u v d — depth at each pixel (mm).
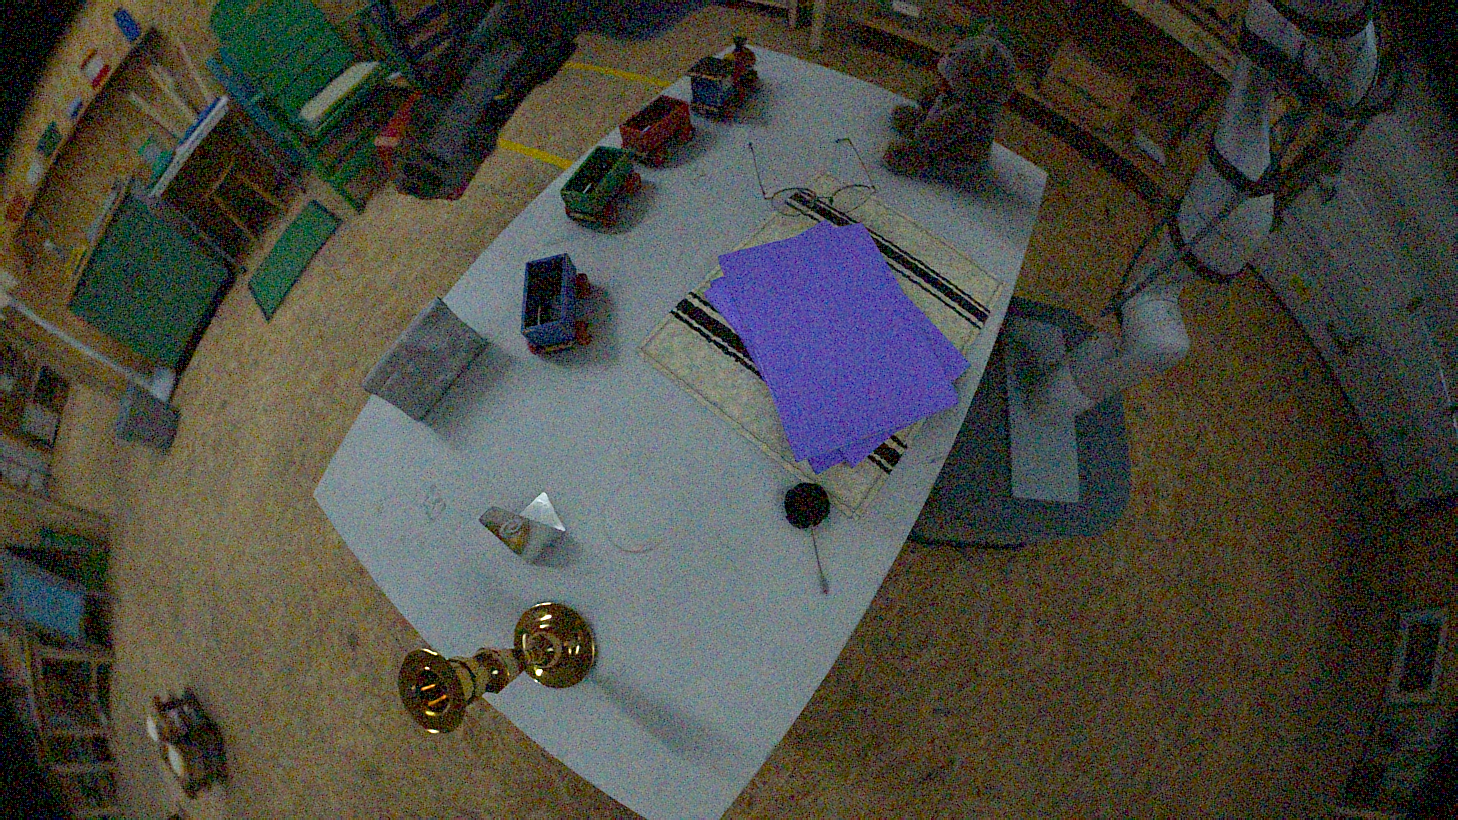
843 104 577
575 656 352
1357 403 925
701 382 435
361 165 1192
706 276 472
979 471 668
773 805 751
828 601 374
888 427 389
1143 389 1026
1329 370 1052
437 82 100
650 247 489
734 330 440
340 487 407
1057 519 639
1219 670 743
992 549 912
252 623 825
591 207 462
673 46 1535
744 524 396
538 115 1400
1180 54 821
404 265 1192
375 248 1229
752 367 439
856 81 600
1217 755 642
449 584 377
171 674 692
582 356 448
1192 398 1016
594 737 336
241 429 1030
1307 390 1024
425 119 78
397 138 131
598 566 385
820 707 821
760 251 448
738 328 431
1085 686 792
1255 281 1201
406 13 1461
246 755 660
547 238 499
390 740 763
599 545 391
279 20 681
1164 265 259
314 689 785
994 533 686
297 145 937
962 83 377
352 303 1159
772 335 418
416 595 373
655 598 377
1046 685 804
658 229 497
